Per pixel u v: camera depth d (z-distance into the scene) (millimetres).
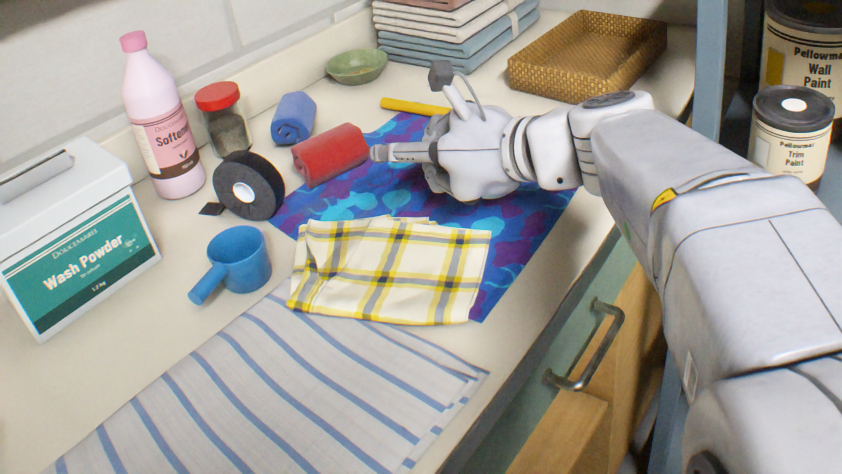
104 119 693
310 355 439
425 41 979
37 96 611
